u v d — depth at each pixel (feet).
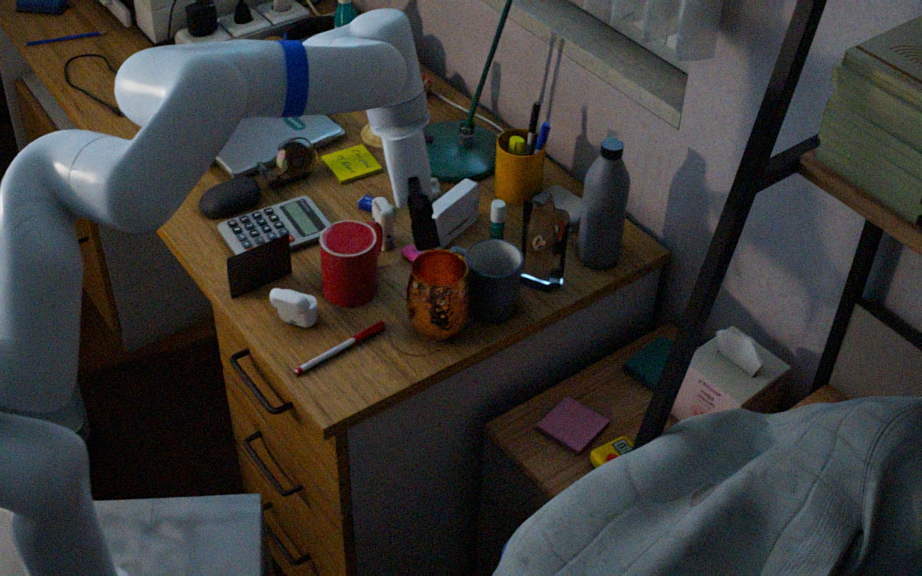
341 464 5.011
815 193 4.839
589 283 5.527
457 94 6.824
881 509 3.757
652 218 5.843
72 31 7.305
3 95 11.105
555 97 6.160
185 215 5.828
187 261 5.546
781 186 4.996
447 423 5.350
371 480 5.213
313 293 5.401
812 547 3.731
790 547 3.779
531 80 6.287
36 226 3.345
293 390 4.905
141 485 7.403
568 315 5.451
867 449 3.785
